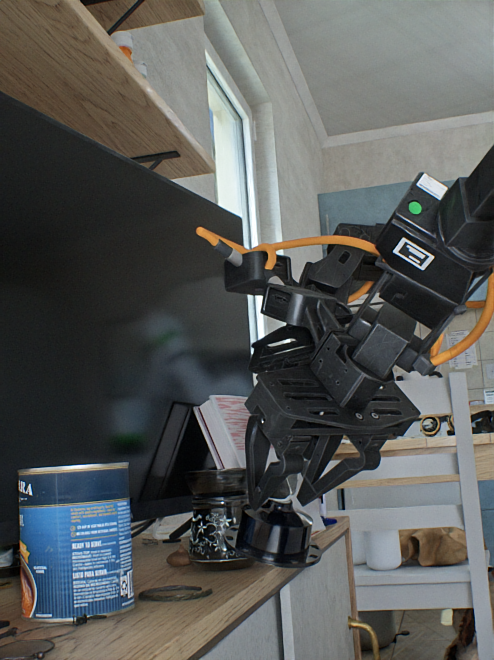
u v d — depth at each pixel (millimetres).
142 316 974
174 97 1990
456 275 487
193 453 1041
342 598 1294
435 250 477
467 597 1750
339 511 1818
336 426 603
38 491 625
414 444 2153
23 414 766
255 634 821
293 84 3986
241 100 3138
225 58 2952
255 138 3288
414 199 477
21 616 635
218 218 1193
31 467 766
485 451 2160
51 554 615
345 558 1374
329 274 742
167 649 508
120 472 649
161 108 1178
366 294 4307
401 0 3404
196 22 2273
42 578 615
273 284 658
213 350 1126
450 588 1761
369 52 3832
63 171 870
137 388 944
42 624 603
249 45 2992
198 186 2119
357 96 4300
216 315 1147
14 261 782
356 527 1800
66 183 872
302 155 4037
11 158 797
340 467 654
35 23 926
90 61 1021
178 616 598
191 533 850
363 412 608
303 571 1005
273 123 3327
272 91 3375
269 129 3324
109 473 638
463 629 2242
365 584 1799
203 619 583
